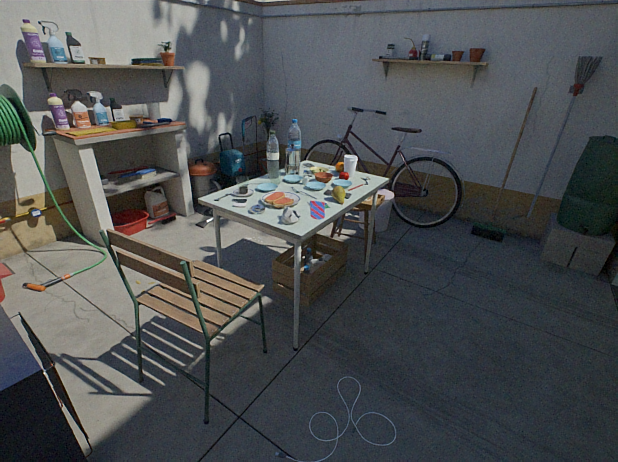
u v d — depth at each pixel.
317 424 1.407
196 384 1.561
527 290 2.340
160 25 2.881
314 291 2.218
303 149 4.162
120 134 2.424
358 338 1.861
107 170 2.856
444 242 2.937
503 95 2.803
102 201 2.482
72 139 2.202
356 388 1.572
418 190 3.037
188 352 1.722
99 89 2.627
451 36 2.856
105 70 2.624
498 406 1.519
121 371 1.602
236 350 1.747
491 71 2.788
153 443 1.311
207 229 2.971
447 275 2.468
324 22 3.427
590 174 2.376
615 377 1.693
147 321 1.911
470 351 1.809
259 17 3.779
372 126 3.549
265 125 4.094
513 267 2.608
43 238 2.595
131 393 1.500
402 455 1.309
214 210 1.715
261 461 1.268
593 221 2.450
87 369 1.604
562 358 1.792
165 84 3.064
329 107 3.750
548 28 2.495
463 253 2.775
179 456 1.272
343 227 3.123
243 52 3.729
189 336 1.821
